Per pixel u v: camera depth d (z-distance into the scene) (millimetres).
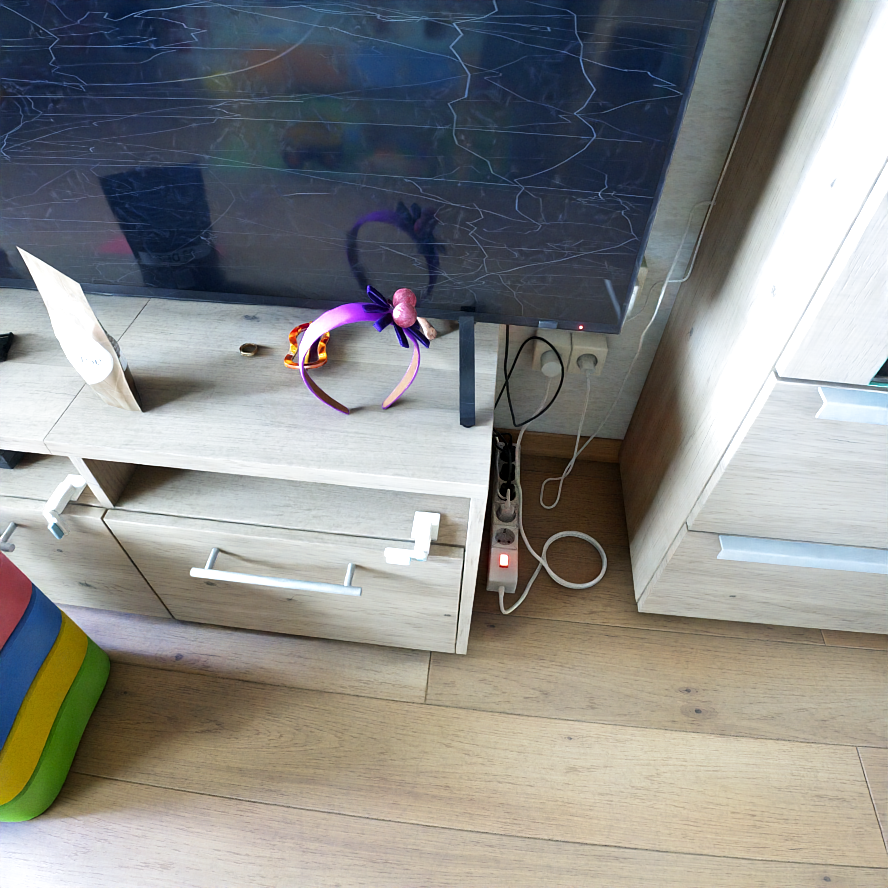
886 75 465
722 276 791
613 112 522
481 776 878
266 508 790
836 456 696
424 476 630
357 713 936
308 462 639
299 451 650
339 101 539
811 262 567
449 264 657
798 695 968
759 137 705
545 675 986
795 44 625
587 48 486
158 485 811
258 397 706
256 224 644
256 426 674
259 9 488
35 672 774
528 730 925
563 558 1141
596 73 500
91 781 853
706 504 791
